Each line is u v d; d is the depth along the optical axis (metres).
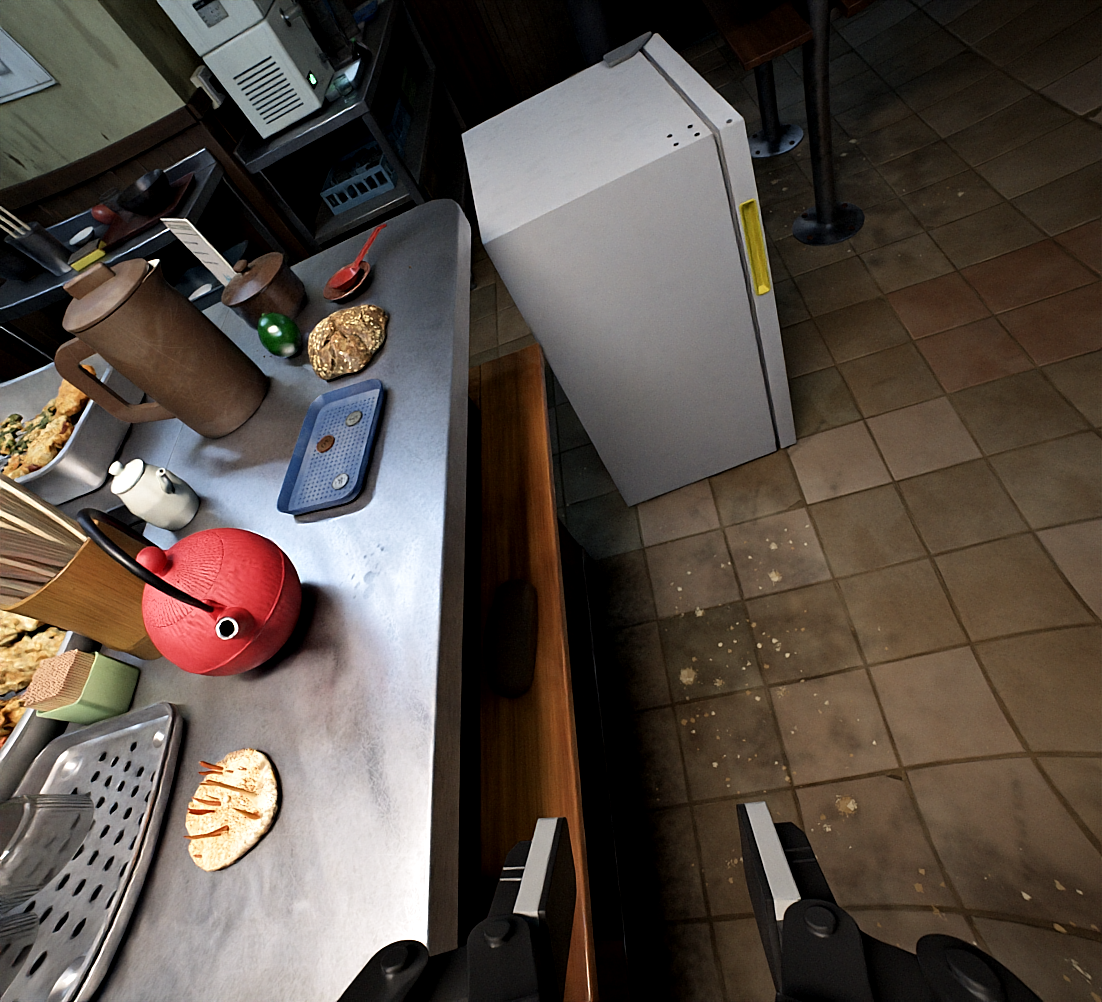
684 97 1.072
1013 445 1.360
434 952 0.384
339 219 2.365
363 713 0.494
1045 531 1.241
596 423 1.397
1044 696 1.100
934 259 1.728
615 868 1.125
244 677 0.566
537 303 1.135
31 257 1.966
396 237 0.934
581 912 0.639
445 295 0.788
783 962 0.101
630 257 1.094
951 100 2.060
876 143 2.097
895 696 1.191
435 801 0.434
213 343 0.756
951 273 1.678
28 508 0.567
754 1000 1.035
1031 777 1.052
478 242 2.778
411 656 0.505
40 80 1.904
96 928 0.476
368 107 1.993
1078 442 1.312
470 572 0.907
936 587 1.267
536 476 0.997
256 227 2.217
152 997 0.438
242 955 0.424
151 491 0.693
